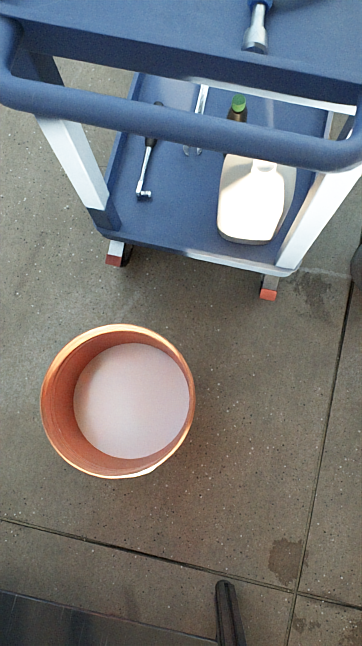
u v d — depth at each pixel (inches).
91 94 18.19
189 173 45.97
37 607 36.91
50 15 18.62
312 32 20.71
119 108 18.01
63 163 31.82
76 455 35.64
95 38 19.14
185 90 47.48
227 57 18.26
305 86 19.15
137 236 42.78
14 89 18.21
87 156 31.97
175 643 36.40
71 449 36.08
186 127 17.95
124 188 45.77
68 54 20.47
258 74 19.09
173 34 20.75
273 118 46.88
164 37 18.40
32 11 18.65
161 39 18.39
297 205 45.31
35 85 18.23
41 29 19.33
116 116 18.12
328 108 20.13
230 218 39.41
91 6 21.03
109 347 42.29
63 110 18.34
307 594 45.55
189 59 19.13
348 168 18.06
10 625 36.71
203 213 45.27
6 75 18.42
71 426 39.55
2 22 18.85
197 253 42.46
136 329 35.79
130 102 18.10
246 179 34.92
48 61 23.38
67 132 27.81
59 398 38.17
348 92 18.92
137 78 45.53
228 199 37.05
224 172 37.54
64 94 18.14
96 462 36.69
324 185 26.90
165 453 35.14
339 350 49.67
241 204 36.60
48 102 18.24
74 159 30.86
